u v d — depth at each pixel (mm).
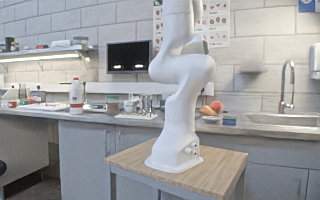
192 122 736
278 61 1433
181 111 714
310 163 854
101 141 1265
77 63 2110
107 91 1930
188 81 689
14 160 1930
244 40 1511
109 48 1857
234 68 1552
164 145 688
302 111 1392
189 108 717
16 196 1908
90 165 1309
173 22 684
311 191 856
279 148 900
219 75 1595
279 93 1443
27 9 2347
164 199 1129
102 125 1255
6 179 1849
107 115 1300
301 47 1371
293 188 884
